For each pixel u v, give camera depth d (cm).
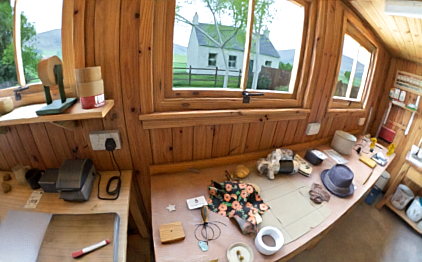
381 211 123.8
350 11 80.4
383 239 88.1
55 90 50.7
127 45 54.1
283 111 90.9
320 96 102.8
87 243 33.1
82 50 47.1
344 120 132.7
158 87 67.3
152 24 53.1
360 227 112.9
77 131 59.5
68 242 30.7
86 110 44.2
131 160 74.9
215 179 82.2
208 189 74.9
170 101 72.2
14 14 29.0
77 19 41.2
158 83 66.6
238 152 96.0
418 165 85.4
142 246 88.2
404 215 94.2
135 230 98.3
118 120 65.0
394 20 58.4
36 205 39.7
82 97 43.1
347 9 79.2
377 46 110.3
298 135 110.7
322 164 97.6
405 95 123.3
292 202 66.8
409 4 31.8
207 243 46.7
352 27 90.4
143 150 75.0
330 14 76.7
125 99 62.6
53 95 50.7
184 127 77.4
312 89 95.1
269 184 79.4
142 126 70.0
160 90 68.2
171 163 82.7
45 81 35.5
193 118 75.6
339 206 61.0
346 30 93.0
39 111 35.8
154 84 66.2
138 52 56.8
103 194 57.6
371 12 68.5
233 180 77.7
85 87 41.7
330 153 112.3
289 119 98.2
